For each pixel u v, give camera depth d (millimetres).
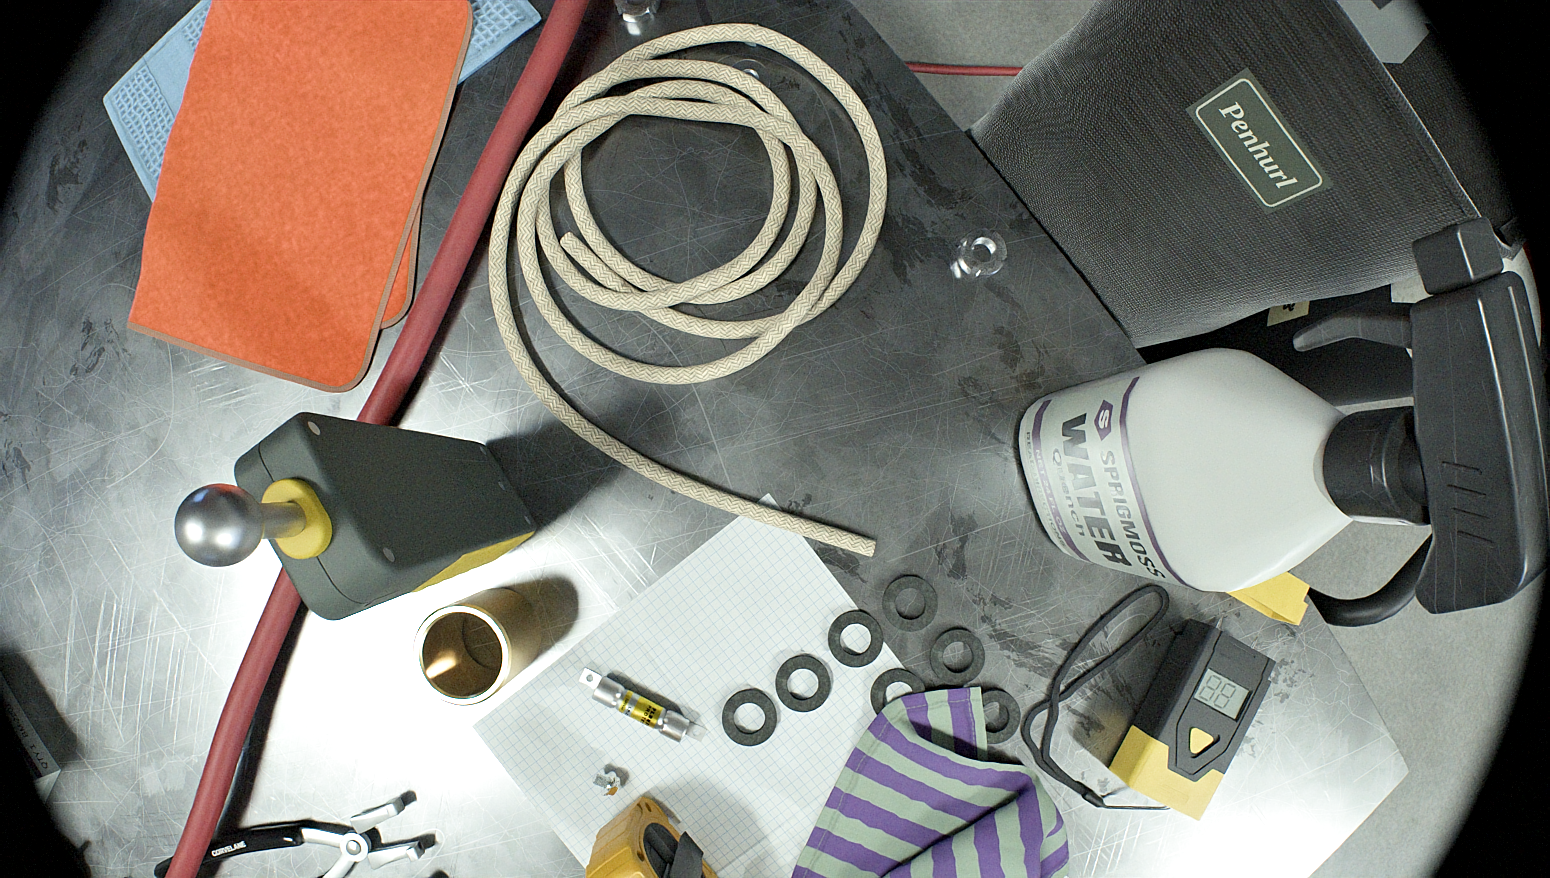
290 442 213
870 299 381
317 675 373
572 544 376
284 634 363
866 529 377
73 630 373
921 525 377
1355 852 1251
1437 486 150
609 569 376
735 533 376
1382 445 164
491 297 373
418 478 273
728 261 382
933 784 364
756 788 371
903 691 373
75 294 381
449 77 381
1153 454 247
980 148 413
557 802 370
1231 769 372
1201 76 264
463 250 368
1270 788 372
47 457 377
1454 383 138
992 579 376
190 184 377
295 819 370
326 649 374
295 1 372
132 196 383
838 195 371
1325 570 1272
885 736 363
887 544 376
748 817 370
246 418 378
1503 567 133
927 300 381
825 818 369
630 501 377
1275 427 205
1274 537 214
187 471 377
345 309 378
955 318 381
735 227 382
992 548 376
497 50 383
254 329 377
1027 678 374
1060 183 372
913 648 374
